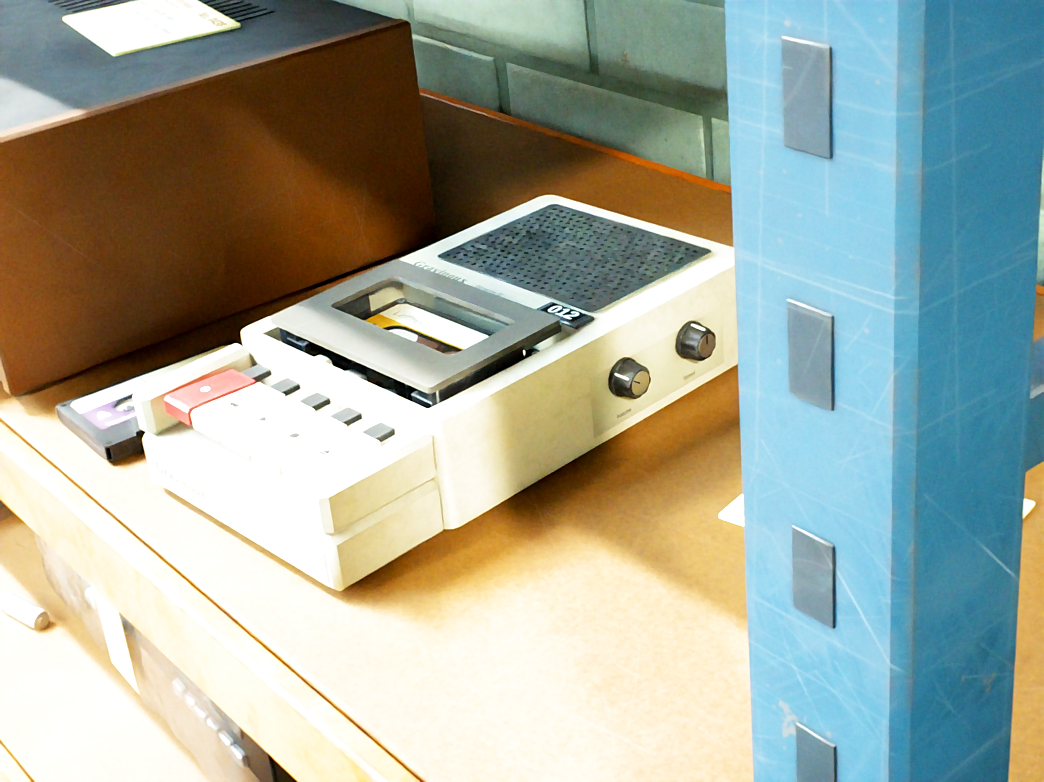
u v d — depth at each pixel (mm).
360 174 898
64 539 762
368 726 579
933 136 270
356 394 692
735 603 622
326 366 710
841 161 280
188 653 672
